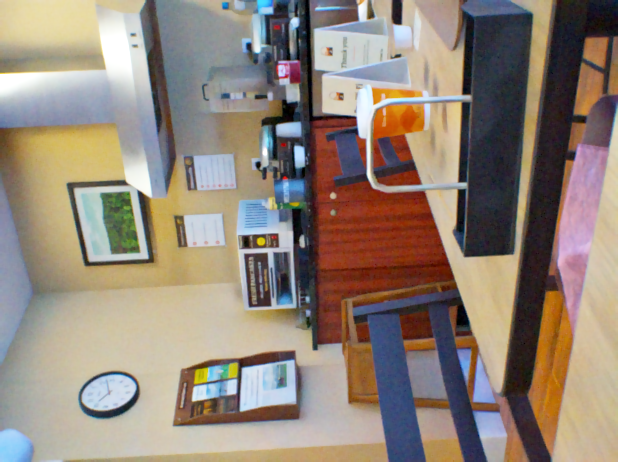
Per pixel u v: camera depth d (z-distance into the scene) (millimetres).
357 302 3877
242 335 4336
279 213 4271
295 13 3869
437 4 980
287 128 4056
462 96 660
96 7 3605
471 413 1237
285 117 4103
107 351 4260
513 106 661
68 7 3865
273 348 4231
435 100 659
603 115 1138
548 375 2956
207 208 4494
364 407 3824
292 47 3459
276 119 4085
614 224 491
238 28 3953
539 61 620
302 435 3681
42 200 4425
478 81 651
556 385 2868
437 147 1078
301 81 3401
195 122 4212
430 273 4025
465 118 720
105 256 4626
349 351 3558
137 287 4765
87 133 4221
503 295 766
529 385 783
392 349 1371
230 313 4513
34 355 4254
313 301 4028
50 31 3924
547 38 599
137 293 4717
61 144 4249
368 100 1111
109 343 4318
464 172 743
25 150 4259
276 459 3653
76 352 4262
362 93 1126
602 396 525
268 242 4064
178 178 4385
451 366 1316
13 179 4348
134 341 4326
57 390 4008
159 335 4363
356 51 1578
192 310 4551
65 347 4303
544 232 688
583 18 588
